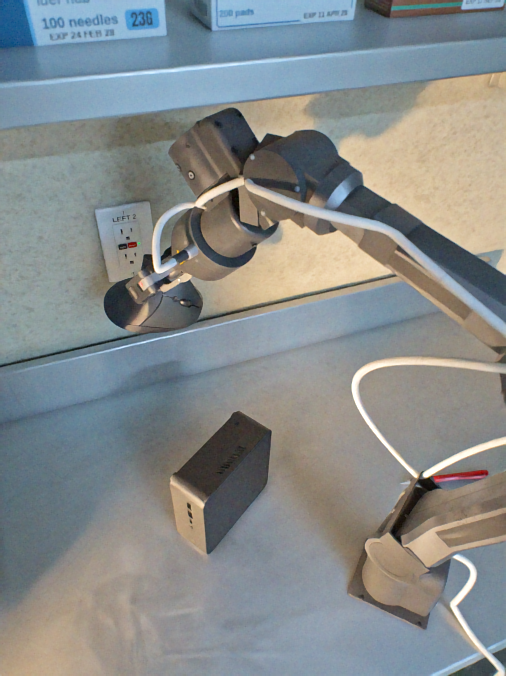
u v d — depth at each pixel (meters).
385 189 0.821
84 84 0.325
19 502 0.723
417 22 0.430
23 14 0.344
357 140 0.744
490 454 0.800
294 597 0.644
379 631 0.620
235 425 0.662
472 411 0.858
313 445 0.803
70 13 0.354
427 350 0.956
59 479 0.750
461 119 0.785
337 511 0.727
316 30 0.405
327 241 0.850
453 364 0.363
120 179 0.658
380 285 0.926
